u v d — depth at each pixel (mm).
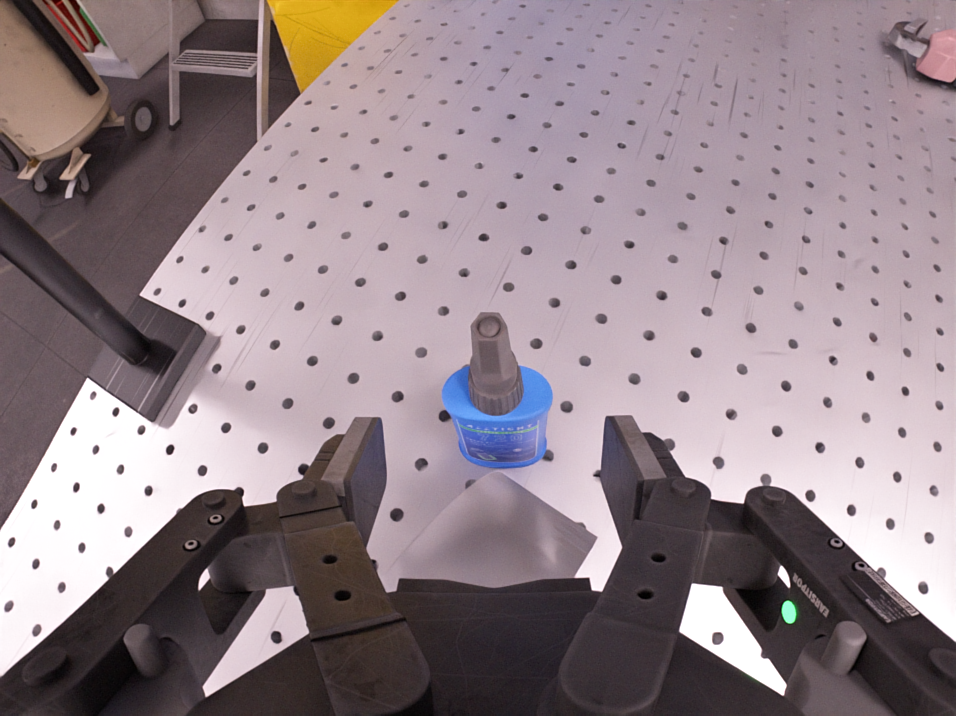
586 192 316
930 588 200
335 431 260
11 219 170
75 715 55
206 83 1784
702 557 103
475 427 202
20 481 1112
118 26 1687
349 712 51
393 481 248
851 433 240
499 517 149
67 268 205
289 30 1307
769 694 57
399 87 375
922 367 251
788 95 356
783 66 374
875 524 218
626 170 323
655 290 283
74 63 1292
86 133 1462
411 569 132
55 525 244
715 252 292
